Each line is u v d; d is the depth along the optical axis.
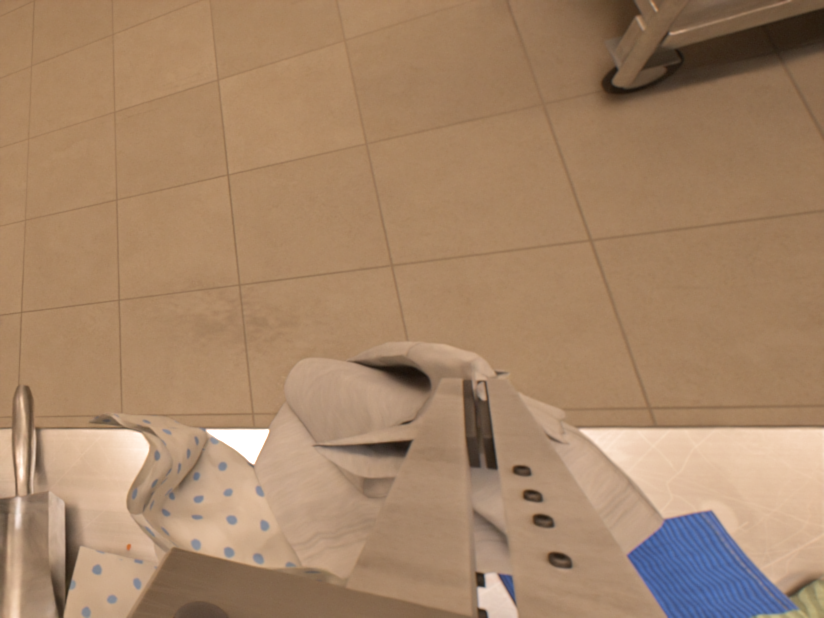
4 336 1.584
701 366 0.860
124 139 1.582
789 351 0.819
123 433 0.431
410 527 0.095
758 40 0.945
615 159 0.995
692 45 0.989
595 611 0.072
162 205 1.450
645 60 0.873
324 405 0.307
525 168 1.061
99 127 1.644
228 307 1.275
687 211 0.924
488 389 0.136
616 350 0.916
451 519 0.095
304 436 0.346
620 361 0.909
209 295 1.308
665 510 0.274
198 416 1.233
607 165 0.998
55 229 1.610
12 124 1.843
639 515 0.261
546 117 1.070
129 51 1.676
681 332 0.883
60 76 1.797
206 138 1.444
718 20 0.801
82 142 1.660
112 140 1.604
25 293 1.593
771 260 0.857
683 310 0.890
